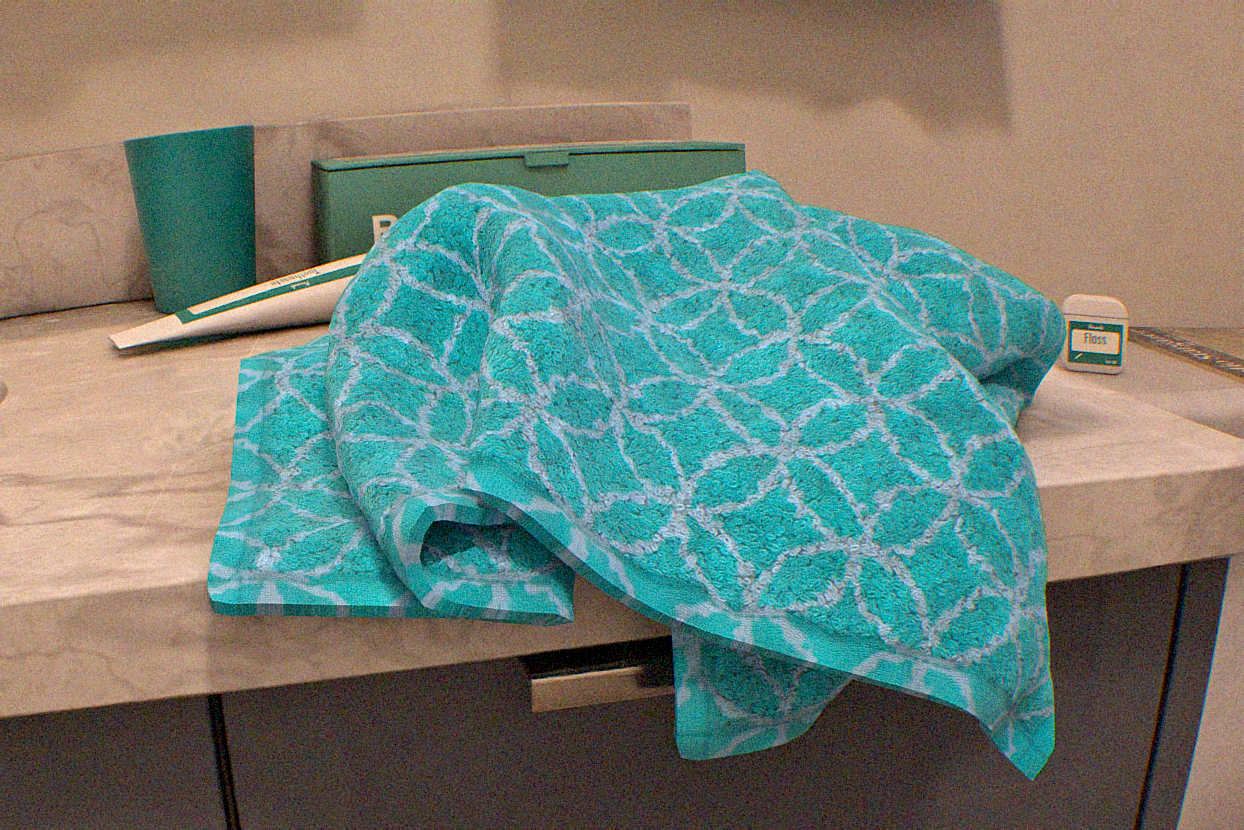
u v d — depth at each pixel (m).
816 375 0.303
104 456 0.400
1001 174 0.816
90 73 0.739
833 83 0.783
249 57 0.746
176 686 0.295
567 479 0.279
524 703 0.328
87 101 0.745
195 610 0.289
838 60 0.777
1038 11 0.772
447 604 0.270
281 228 0.768
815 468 0.283
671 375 0.312
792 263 0.327
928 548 0.273
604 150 0.639
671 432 0.298
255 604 0.274
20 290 0.764
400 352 0.316
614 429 0.295
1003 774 0.356
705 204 0.355
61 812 0.326
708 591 0.277
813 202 0.813
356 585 0.278
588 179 0.644
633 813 0.344
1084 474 0.304
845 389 0.297
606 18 0.757
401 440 0.293
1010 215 0.827
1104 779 0.363
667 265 0.344
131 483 0.366
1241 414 0.654
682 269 0.343
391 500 0.273
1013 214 0.827
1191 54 0.792
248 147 0.672
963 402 0.286
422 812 0.337
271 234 0.769
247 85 0.753
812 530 0.278
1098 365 0.726
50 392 0.514
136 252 0.764
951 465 0.280
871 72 0.782
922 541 0.273
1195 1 0.778
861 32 0.771
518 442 0.276
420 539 0.266
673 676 0.305
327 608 0.275
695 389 0.309
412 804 0.336
